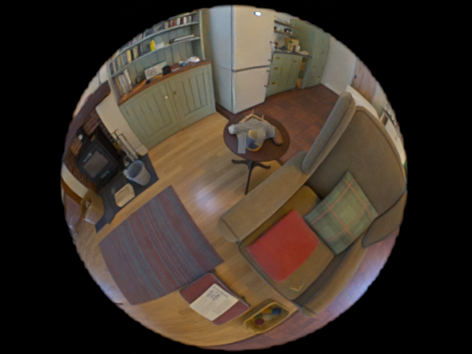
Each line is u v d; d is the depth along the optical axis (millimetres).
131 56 641
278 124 928
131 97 880
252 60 1157
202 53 1084
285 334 521
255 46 987
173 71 1024
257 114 976
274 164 1431
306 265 588
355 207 498
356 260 414
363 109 356
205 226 1144
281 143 808
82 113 401
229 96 1568
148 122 1261
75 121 343
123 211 1168
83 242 829
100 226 1039
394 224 216
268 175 1371
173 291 839
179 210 1199
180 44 944
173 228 1120
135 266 905
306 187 816
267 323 637
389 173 320
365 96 1753
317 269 573
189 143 1568
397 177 261
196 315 729
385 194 368
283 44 1515
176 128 1603
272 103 1975
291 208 744
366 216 464
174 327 579
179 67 1082
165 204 1222
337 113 366
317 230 638
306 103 2063
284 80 1865
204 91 1445
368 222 457
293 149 1531
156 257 982
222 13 482
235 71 1188
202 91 1428
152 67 894
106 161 1061
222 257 1023
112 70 525
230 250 1052
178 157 1476
